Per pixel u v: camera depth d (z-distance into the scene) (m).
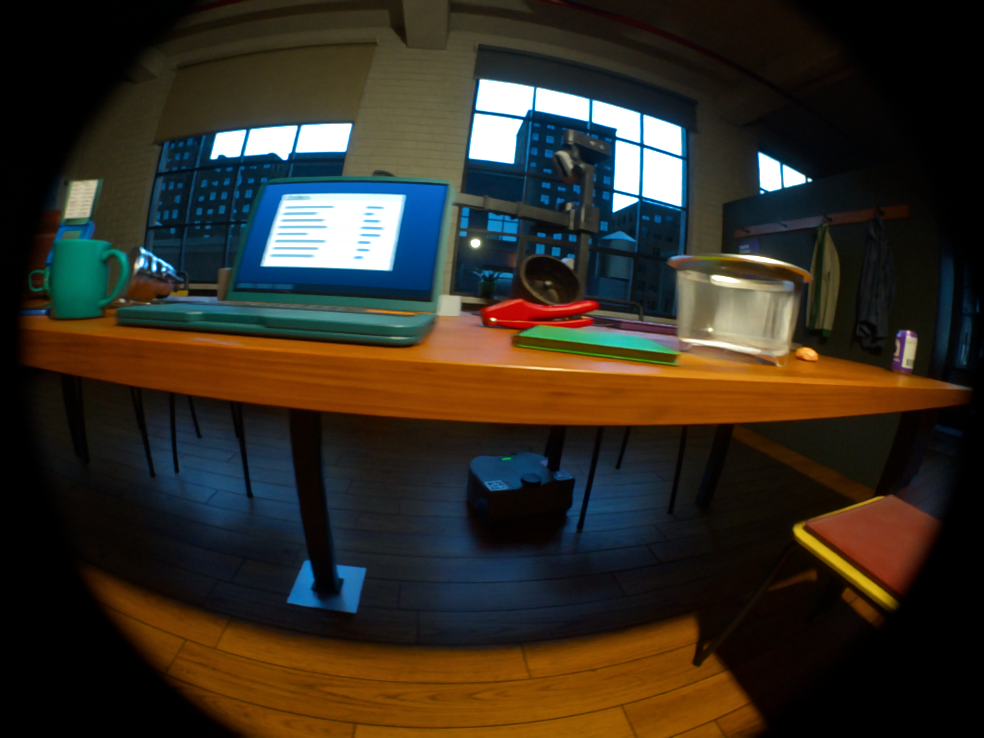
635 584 0.869
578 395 0.241
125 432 1.222
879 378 0.398
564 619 0.740
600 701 0.481
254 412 1.888
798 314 1.997
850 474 1.441
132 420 1.365
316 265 0.459
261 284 0.445
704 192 2.753
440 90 2.329
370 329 0.250
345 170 2.344
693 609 0.737
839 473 1.523
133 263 0.583
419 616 0.715
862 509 0.446
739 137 2.709
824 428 1.704
